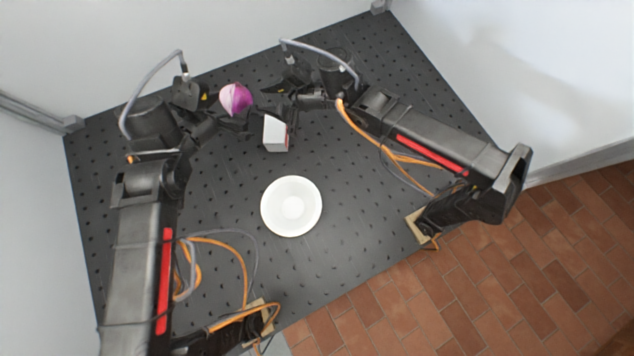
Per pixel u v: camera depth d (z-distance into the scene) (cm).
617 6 45.3
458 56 82.6
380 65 94.6
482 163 33.6
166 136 35.6
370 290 143.8
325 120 86.5
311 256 71.9
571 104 58.9
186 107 38.3
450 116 88.8
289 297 68.3
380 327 137.7
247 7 78.4
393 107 40.5
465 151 34.8
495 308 141.6
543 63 60.4
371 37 99.1
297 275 70.2
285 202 75.9
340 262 71.5
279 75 92.4
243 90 50.8
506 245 153.1
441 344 135.8
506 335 137.3
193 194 77.3
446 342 136.0
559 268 149.3
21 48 60.7
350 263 71.4
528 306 142.3
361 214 76.1
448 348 135.0
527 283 146.2
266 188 78.3
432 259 149.7
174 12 69.8
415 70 94.1
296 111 48.4
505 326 138.8
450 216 50.7
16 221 58.9
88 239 72.5
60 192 73.1
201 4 71.3
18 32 57.9
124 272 28.0
